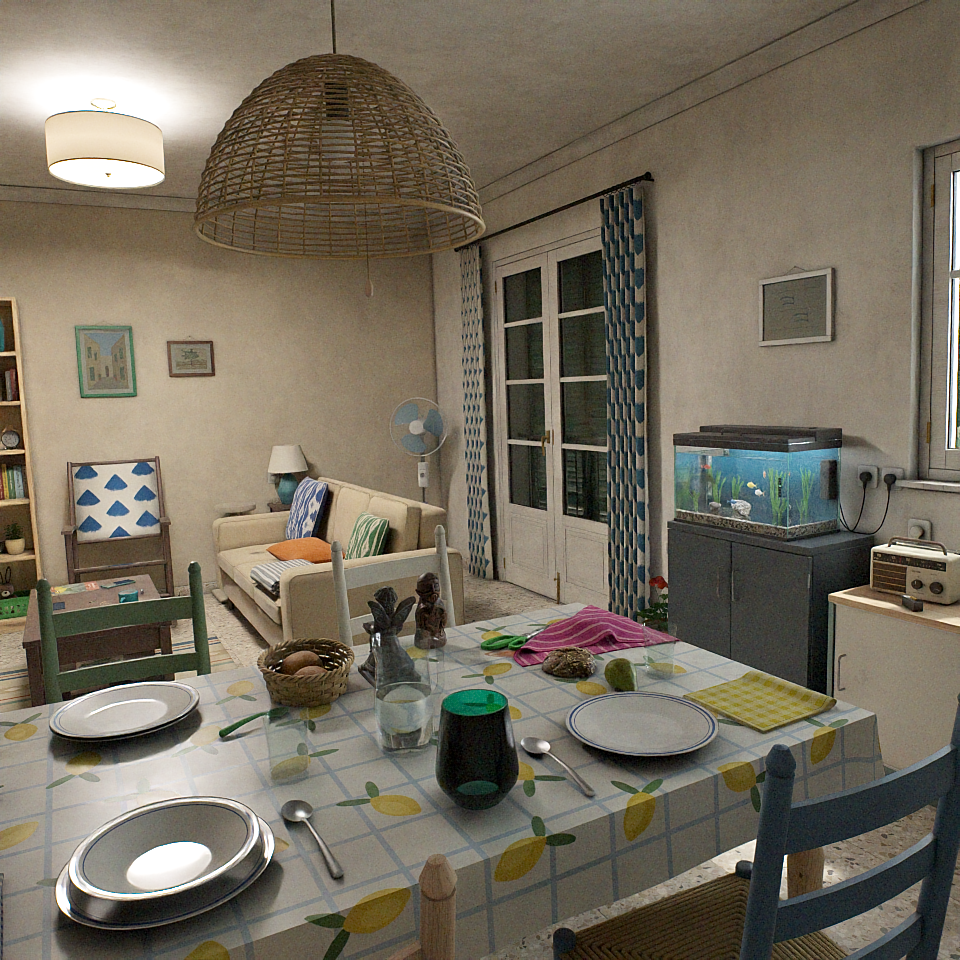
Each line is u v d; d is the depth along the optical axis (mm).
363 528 3813
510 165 4639
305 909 890
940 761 945
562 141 4213
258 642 4288
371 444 5934
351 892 919
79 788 1186
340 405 5791
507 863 994
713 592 3144
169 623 3245
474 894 972
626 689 1482
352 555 3828
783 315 3178
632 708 1402
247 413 5464
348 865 973
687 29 2904
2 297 4424
